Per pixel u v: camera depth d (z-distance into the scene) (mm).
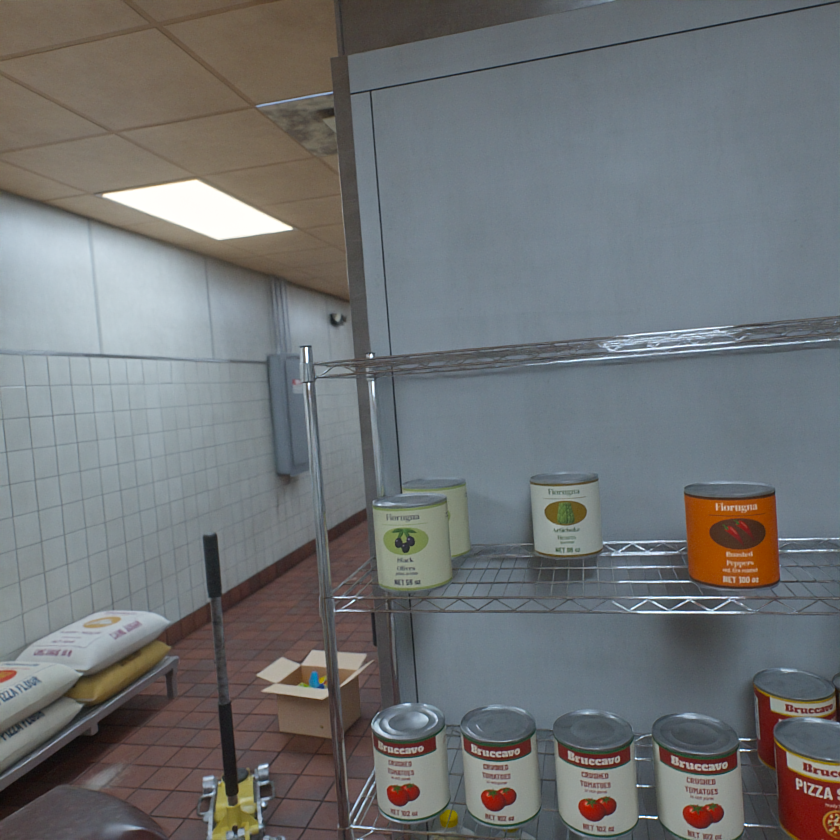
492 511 1777
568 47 1665
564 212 1690
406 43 1775
